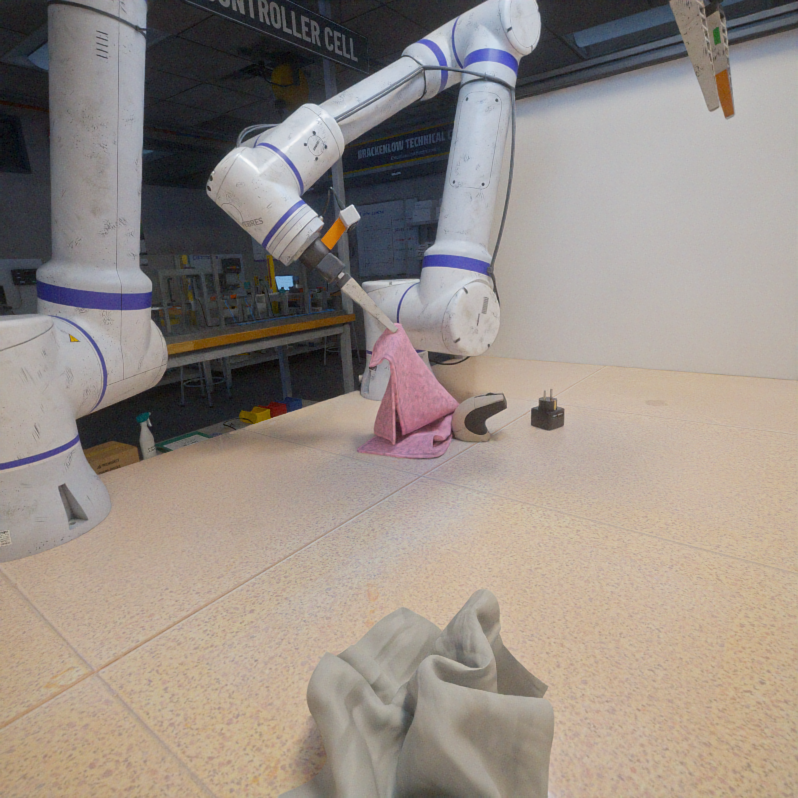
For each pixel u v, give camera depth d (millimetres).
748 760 332
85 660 451
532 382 1352
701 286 1308
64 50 664
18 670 444
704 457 812
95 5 653
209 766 348
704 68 553
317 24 2614
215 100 4511
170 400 4926
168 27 3136
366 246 6128
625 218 1381
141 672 434
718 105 559
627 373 1394
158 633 480
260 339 2812
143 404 4829
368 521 668
